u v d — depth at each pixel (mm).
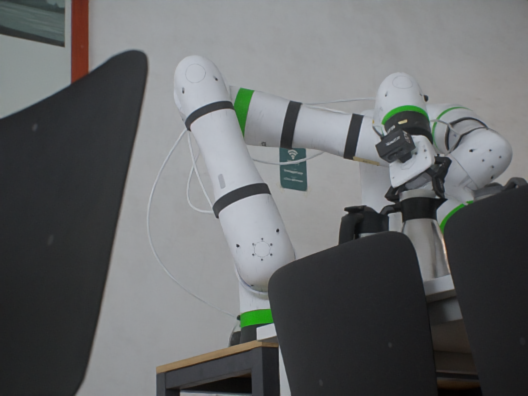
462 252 2065
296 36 4190
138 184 3735
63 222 1435
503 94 4671
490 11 4731
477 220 2029
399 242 2174
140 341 3625
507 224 1975
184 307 3729
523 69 4760
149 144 3786
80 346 1286
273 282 2455
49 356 1351
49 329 1377
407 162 2831
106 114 1423
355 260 2242
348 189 4168
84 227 1382
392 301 2184
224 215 2846
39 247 1464
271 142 3091
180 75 2927
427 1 4561
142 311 3650
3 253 1522
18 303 1459
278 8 4174
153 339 3649
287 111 3072
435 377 2135
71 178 1453
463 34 4625
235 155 2871
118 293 3620
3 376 1421
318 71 4209
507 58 4725
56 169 1491
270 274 2801
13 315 1458
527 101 4734
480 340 2050
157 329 3664
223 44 4018
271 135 3076
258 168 3987
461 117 3203
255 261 2796
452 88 4533
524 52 4784
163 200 3770
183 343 3701
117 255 3645
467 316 2076
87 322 1293
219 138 2879
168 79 3874
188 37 3950
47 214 1474
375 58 4361
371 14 4396
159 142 3807
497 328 2009
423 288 2147
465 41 4623
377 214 2512
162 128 3824
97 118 1441
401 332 2173
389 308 2189
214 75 2927
